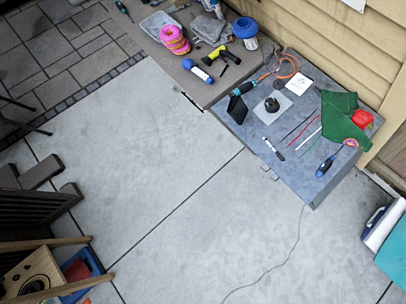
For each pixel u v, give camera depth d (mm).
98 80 2062
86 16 2374
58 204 1537
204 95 981
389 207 1353
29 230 1478
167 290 1440
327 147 843
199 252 1521
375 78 785
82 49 2203
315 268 1479
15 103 1824
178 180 1706
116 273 1478
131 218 1606
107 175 1726
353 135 843
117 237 1560
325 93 903
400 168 1277
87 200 1656
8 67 2128
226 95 933
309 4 756
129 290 1442
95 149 1807
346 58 821
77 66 2125
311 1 721
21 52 2196
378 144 1108
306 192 781
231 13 1169
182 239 1552
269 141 854
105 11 2401
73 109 1948
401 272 1116
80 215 1617
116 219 1605
